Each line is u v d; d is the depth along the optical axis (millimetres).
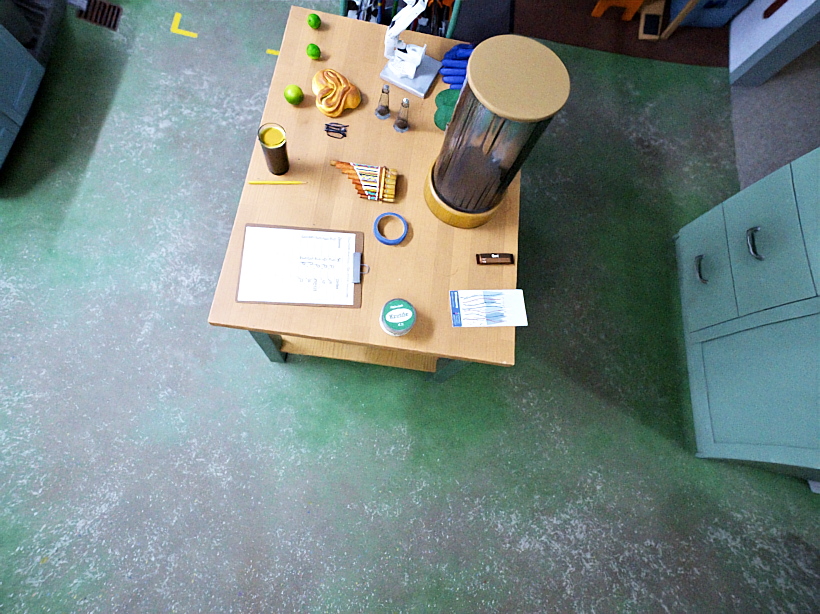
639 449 1953
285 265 1197
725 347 1890
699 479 1947
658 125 2571
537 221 2257
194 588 1583
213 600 1579
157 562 1593
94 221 1950
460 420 1888
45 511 1607
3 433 1665
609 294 2178
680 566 1826
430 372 1855
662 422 2006
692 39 2806
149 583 1574
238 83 2278
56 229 1917
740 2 2742
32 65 1994
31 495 1617
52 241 1899
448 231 1303
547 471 1870
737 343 1838
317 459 1765
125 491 1646
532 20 2699
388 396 1878
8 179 1960
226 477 1702
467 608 1673
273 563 1634
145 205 2004
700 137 2581
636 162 2464
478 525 1768
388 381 1898
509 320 1237
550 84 931
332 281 1201
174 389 1776
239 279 1169
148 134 2118
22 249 1874
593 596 1746
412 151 1375
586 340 2084
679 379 2084
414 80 1443
